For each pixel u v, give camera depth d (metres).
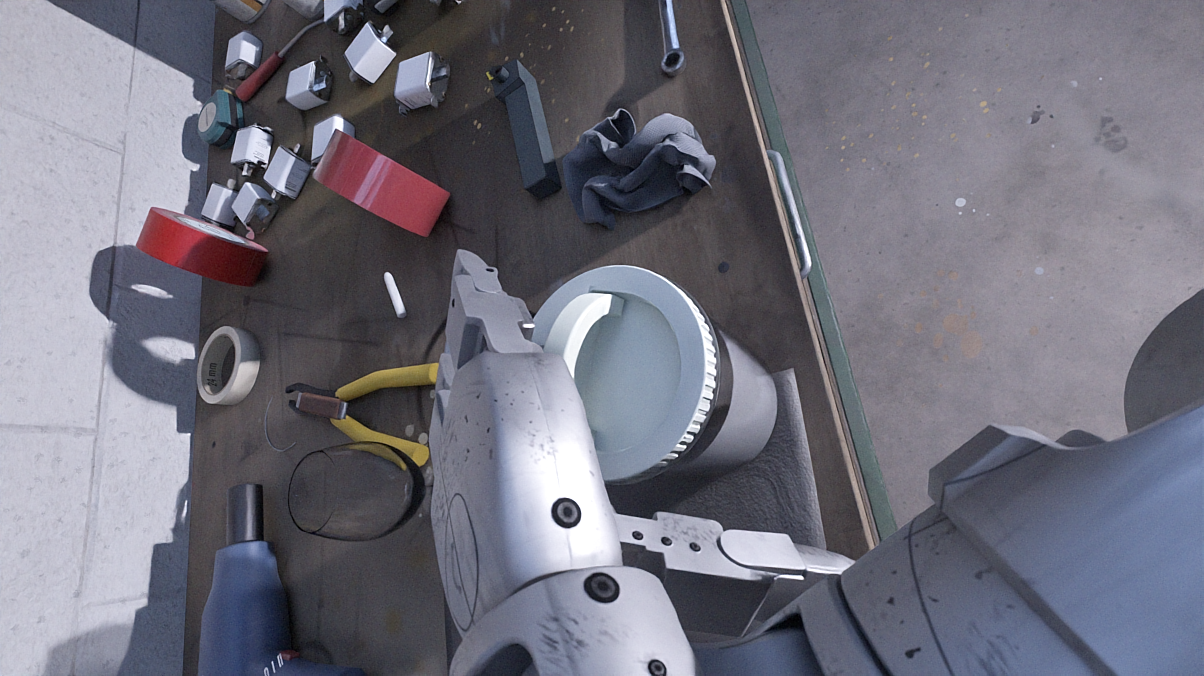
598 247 0.503
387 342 0.619
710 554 0.174
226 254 0.687
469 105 0.620
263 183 0.808
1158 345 0.131
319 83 0.745
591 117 0.533
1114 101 1.076
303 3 0.787
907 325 1.183
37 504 0.638
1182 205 1.002
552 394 0.174
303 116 0.786
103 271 0.752
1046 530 0.098
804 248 0.525
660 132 0.445
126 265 0.778
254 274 0.735
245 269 0.714
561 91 0.557
